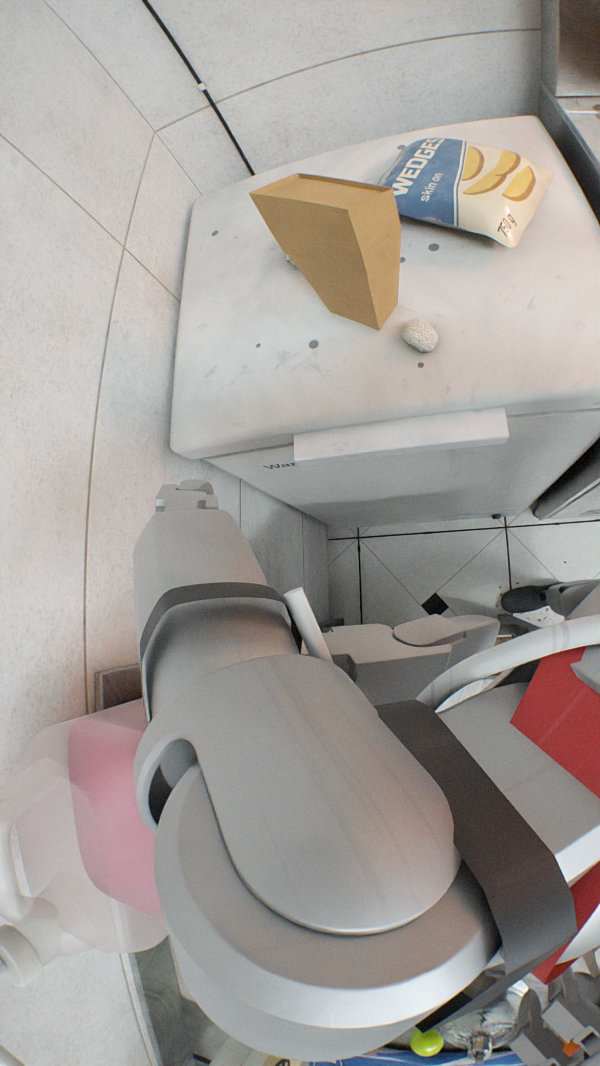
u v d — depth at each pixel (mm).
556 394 366
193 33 340
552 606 843
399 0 289
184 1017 376
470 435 406
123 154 442
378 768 57
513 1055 225
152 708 97
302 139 541
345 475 671
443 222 392
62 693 355
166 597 94
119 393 462
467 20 303
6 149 274
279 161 587
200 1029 365
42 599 348
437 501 883
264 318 494
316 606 1147
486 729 71
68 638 372
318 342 462
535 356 372
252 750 60
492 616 1108
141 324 501
